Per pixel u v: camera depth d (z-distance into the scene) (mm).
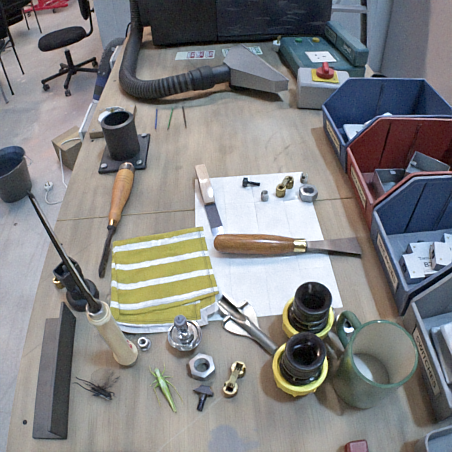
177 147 783
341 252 573
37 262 1758
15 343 1450
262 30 1144
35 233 1893
